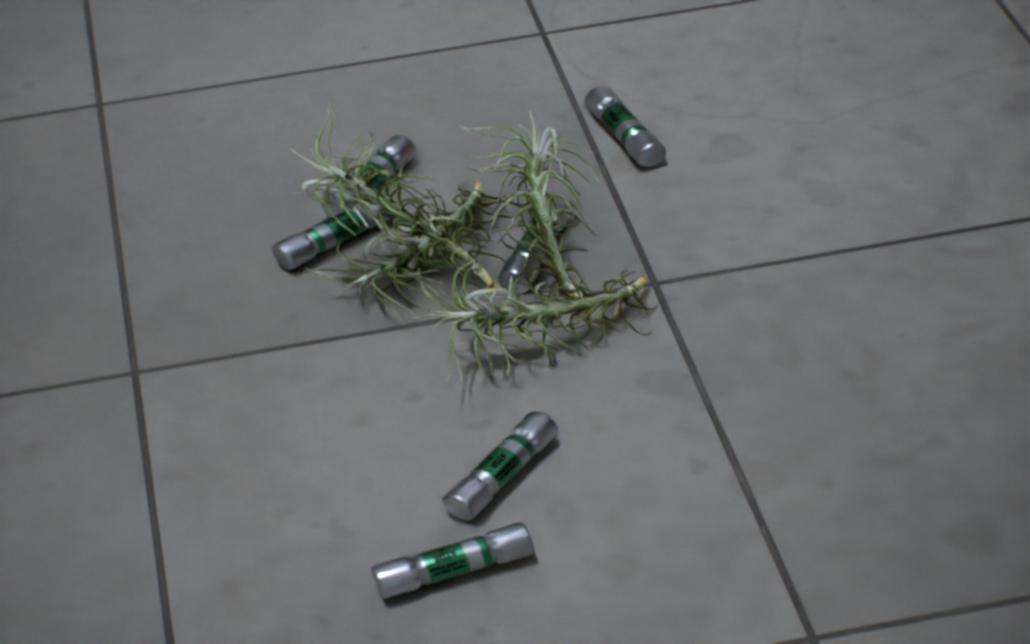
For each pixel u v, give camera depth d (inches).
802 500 28.62
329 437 30.27
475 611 27.52
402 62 37.62
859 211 33.36
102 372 31.74
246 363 31.65
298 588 28.07
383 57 37.79
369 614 27.62
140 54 38.46
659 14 38.20
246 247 33.83
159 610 27.95
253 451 30.16
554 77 36.89
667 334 31.44
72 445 30.54
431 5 39.01
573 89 36.56
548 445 29.81
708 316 31.69
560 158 35.04
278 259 33.16
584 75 36.87
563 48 37.58
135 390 31.37
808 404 30.05
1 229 34.69
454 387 30.89
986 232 32.72
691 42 37.42
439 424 30.31
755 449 29.44
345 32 38.52
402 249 32.62
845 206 33.49
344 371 31.34
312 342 31.91
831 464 29.10
